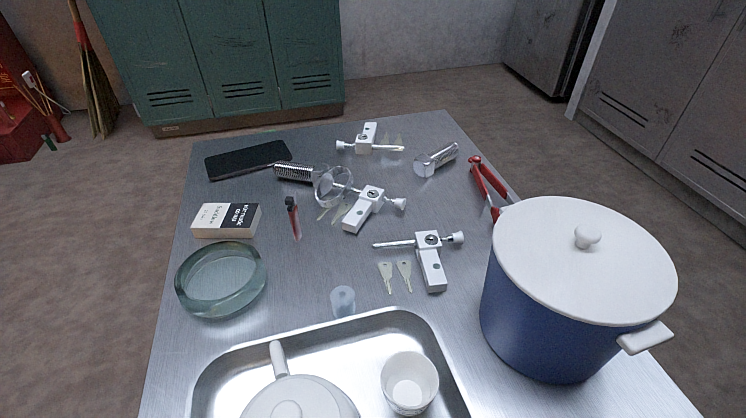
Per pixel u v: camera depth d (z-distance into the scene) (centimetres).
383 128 78.9
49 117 164.7
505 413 37.3
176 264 52.1
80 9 169.3
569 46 173.8
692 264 114.8
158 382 40.0
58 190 146.1
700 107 123.0
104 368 93.0
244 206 57.6
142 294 109.3
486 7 211.9
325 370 40.6
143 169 155.7
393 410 37.5
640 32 138.7
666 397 38.2
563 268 32.8
